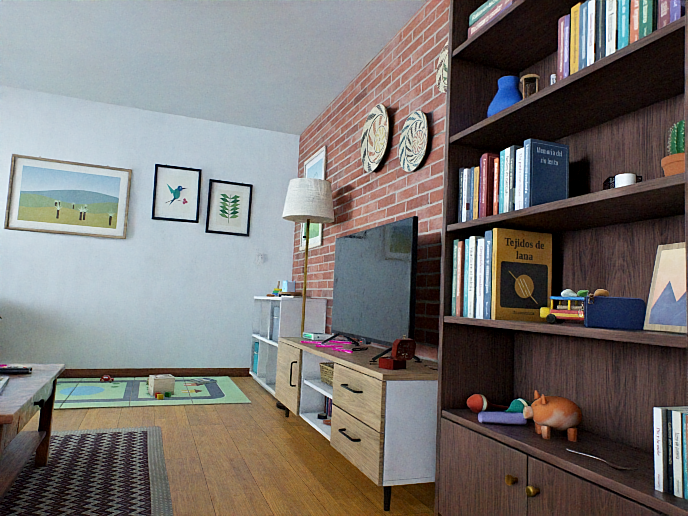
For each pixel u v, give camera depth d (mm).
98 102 4500
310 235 4463
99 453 2358
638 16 1192
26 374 1954
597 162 1576
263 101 4292
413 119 2739
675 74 1239
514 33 1678
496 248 1567
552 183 1506
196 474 2144
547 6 1524
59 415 3037
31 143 4300
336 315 2917
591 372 1539
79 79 4045
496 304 1553
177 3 2916
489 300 1577
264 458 2391
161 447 2483
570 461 1223
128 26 3197
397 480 1818
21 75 4034
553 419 1414
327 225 4085
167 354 4561
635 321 1233
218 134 4847
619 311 1239
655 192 1090
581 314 1369
